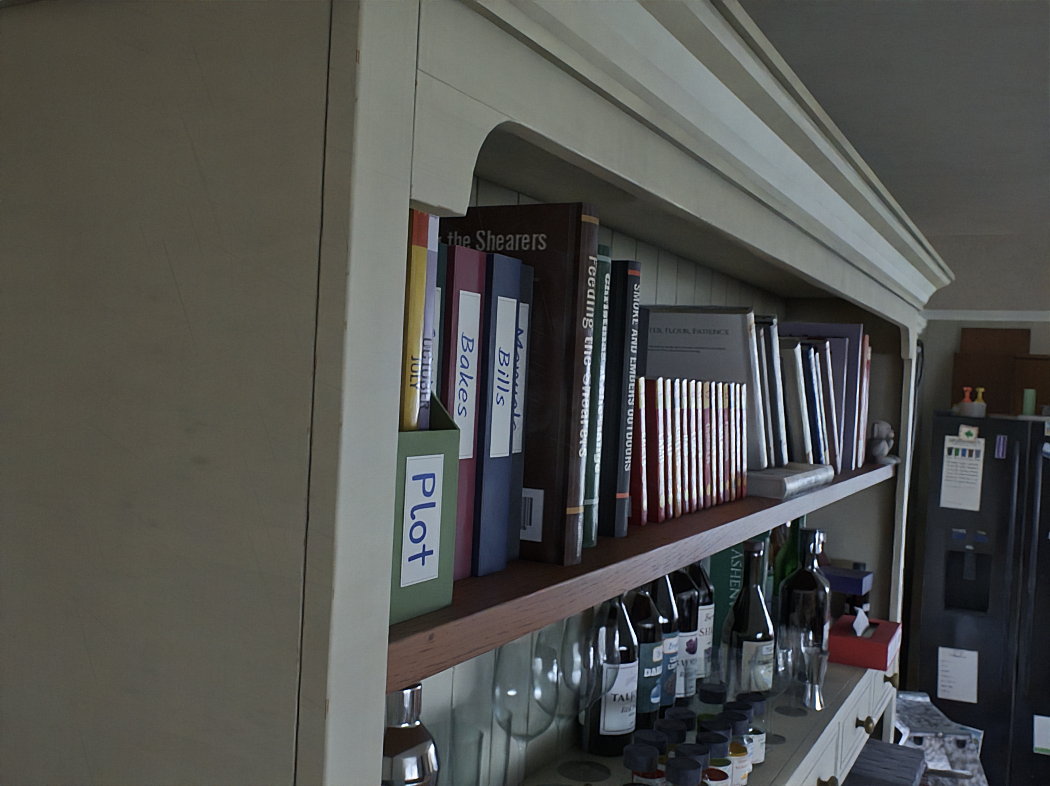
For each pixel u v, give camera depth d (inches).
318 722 17.89
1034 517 158.45
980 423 164.26
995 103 55.44
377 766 19.20
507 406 29.32
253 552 18.62
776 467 60.22
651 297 61.85
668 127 30.25
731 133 34.51
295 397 18.18
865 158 69.87
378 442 18.67
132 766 20.06
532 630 26.82
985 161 68.96
